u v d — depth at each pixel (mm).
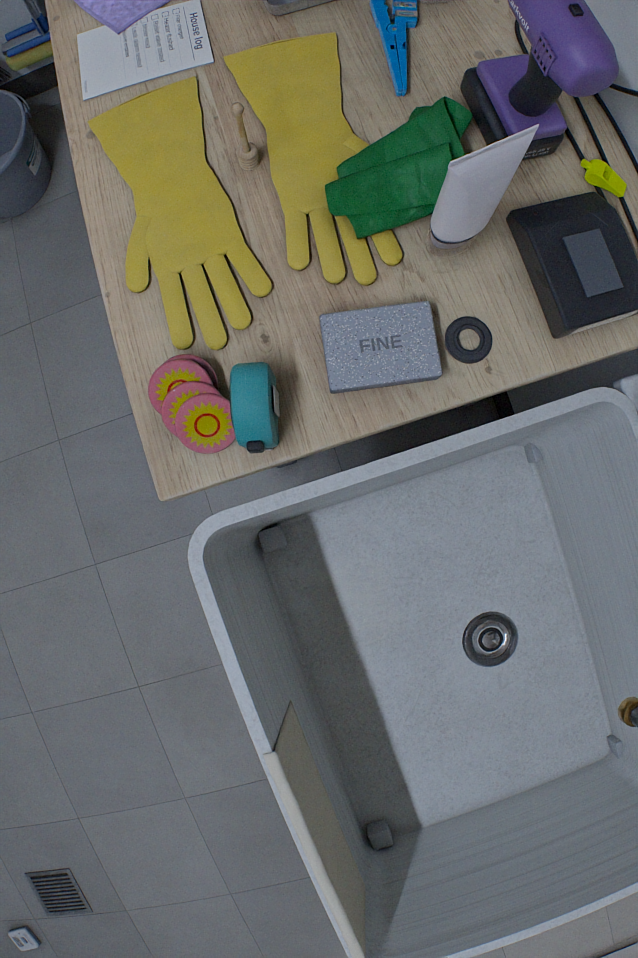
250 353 614
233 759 1458
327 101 624
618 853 692
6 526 1486
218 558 703
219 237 612
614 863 675
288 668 856
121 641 1473
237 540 796
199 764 1456
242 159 602
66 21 638
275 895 1433
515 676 949
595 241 577
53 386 1510
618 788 838
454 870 786
